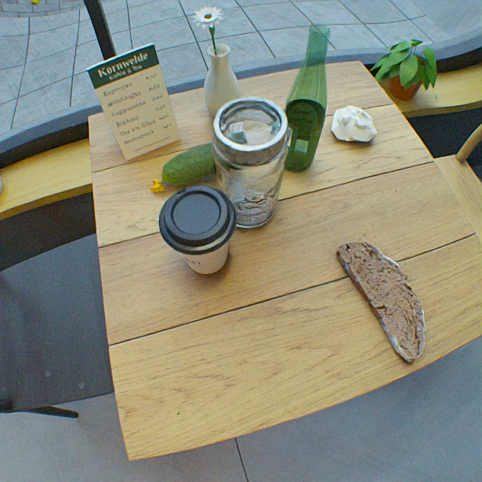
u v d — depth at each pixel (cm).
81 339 70.4
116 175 54.8
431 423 97.4
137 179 54.2
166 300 44.8
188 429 37.6
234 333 42.5
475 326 41.0
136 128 52.7
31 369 67.3
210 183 53.3
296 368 40.3
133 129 52.6
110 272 47.0
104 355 68.8
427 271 45.1
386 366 39.8
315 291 44.5
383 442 96.3
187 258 40.0
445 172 86.7
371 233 48.2
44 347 69.7
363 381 39.2
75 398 64.8
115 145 57.9
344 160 54.3
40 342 70.2
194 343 42.1
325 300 43.9
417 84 86.2
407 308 41.7
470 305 42.4
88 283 76.2
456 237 47.3
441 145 118.3
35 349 69.4
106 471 95.4
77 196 89.8
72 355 68.9
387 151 54.9
